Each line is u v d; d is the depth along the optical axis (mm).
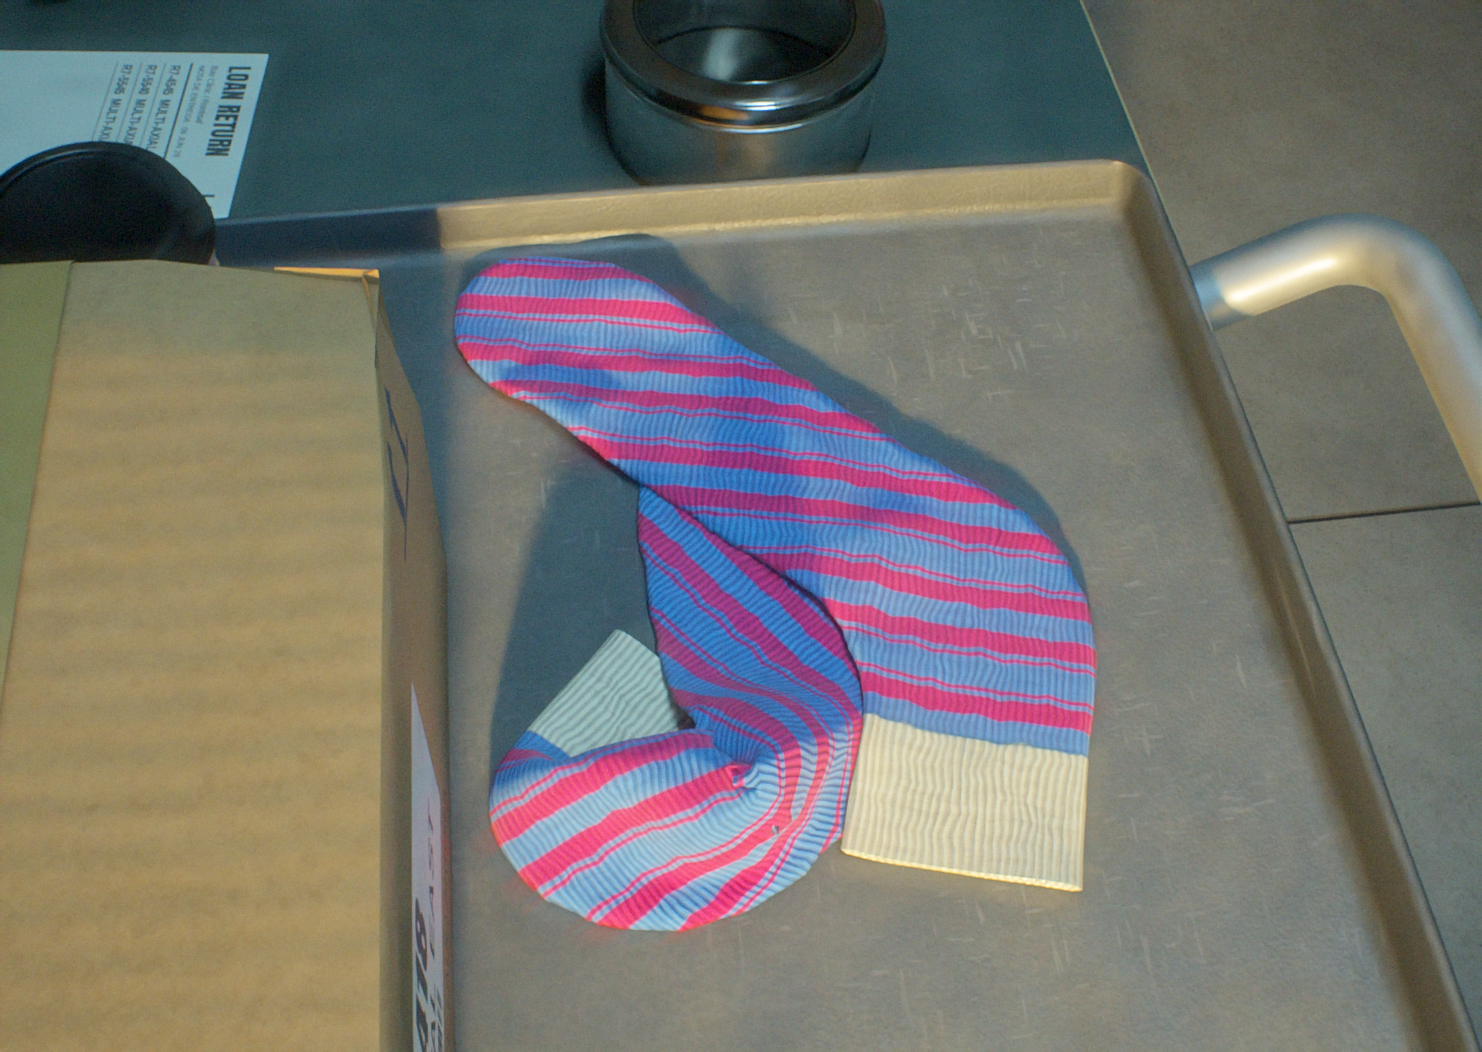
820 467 536
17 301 386
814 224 603
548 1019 438
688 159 723
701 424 543
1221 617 519
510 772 465
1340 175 1947
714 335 569
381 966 303
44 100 769
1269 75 2043
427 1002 364
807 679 492
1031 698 495
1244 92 2022
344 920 306
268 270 401
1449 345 535
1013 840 469
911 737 484
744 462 535
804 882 463
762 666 496
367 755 325
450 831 462
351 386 380
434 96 782
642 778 446
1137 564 529
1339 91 2034
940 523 528
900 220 607
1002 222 611
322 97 779
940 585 516
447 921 437
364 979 300
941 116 790
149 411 371
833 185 591
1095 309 590
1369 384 1764
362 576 349
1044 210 614
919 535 524
